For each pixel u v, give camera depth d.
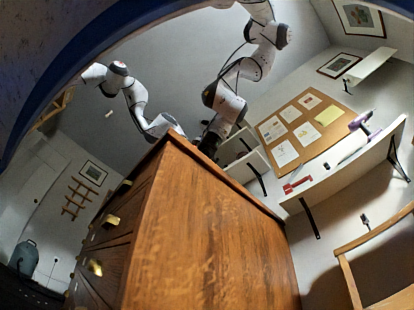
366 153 0.378
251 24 0.455
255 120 1.462
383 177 0.377
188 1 0.075
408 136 0.305
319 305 0.304
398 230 0.226
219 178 0.392
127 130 2.050
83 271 0.291
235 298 0.190
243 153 1.034
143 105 0.720
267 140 1.144
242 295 0.204
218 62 1.451
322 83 0.986
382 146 0.349
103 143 2.214
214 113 1.877
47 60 0.096
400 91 0.375
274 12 0.362
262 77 0.520
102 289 0.134
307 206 0.605
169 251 0.171
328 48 1.125
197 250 0.206
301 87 1.182
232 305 0.175
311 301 0.339
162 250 0.164
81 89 1.559
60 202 1.540
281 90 1.410
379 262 0.231
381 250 0.250
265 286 0.268
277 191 0.836
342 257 0.249
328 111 0.807
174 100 1.761
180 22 1.155
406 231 0.193
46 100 0.117
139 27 0.094
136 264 0.129
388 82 0.460
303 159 0.800
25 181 1.101
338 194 0.538
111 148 2.287
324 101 0.874
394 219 0.177
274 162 0.969
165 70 1.508
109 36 0.081
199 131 2.063
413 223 0.179
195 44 1.320
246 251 0.299
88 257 0.327
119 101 1.738
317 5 0.807
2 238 0.533
